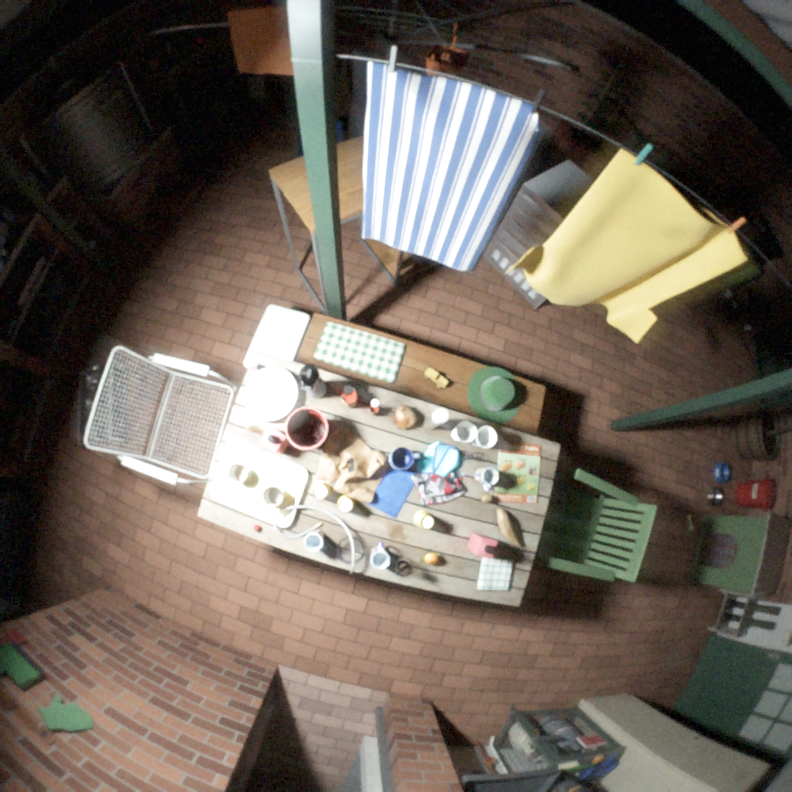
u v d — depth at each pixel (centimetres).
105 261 209.0
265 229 245.2
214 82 254.9
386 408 147.7
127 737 65.8
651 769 79.8
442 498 140.3
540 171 290.5
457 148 72.5
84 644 106.8
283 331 190.7
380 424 146.0
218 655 163.9
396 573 133.0
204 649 163.7
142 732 74.4
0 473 151.8
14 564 152.4
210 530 195.3
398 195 96.3
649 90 174.1
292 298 234.0
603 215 77.2
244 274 235.1
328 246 127.8
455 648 192.0
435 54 88.7
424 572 134.0
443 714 179.2
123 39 129.3
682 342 263.0
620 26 125.1
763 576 142.7
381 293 240.8
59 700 55.8
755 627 156.6
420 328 237.5
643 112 200.3
